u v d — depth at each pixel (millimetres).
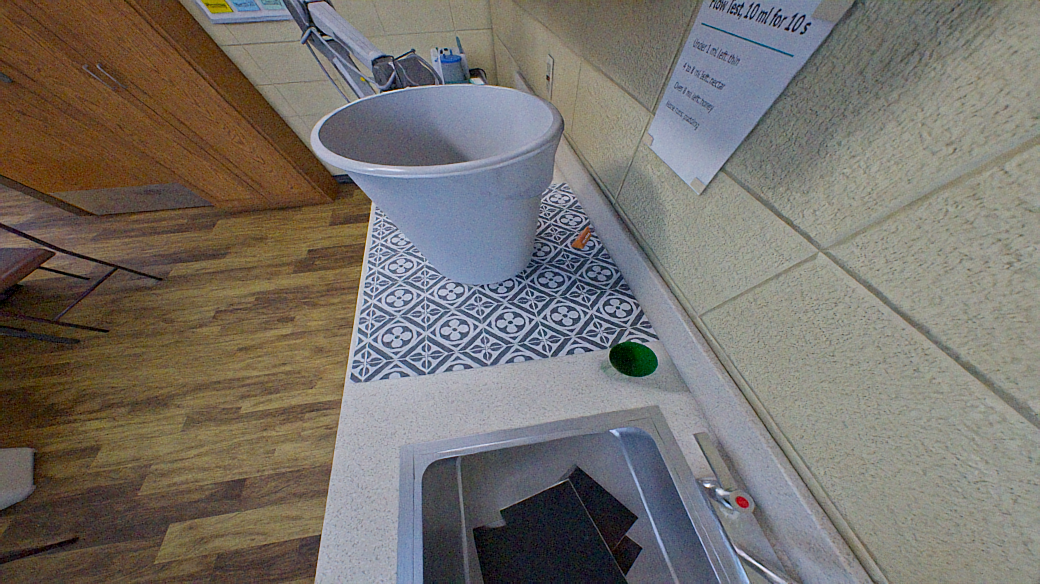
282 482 1122
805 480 315
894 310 209
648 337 524
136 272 1670
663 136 403
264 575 962
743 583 331
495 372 493
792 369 299
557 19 677
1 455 1122
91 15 1122
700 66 316
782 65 238
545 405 458
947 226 175
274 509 1071
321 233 2020
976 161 160
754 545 344
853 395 248
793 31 225
